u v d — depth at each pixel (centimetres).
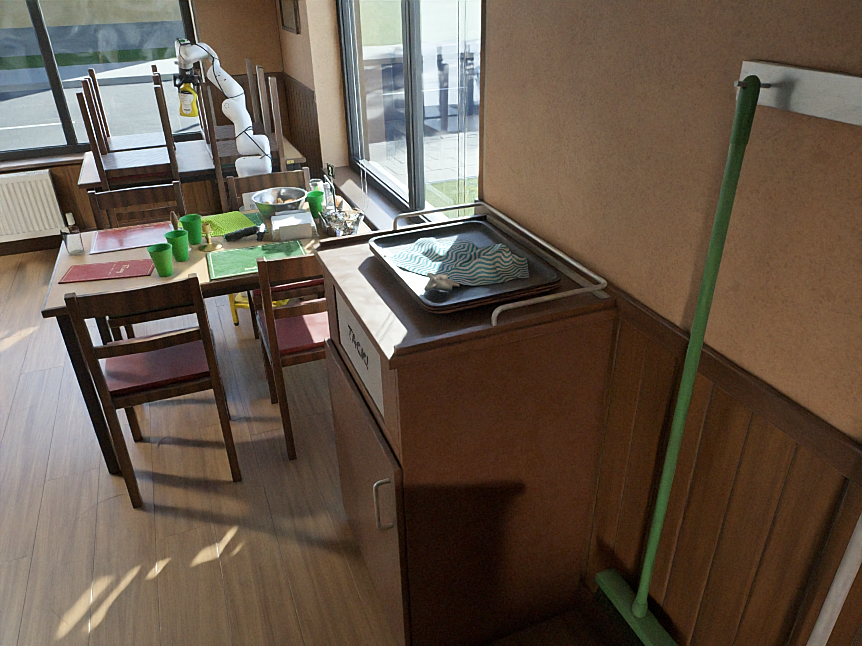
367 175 376.7
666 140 123.4
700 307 113.5
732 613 132.4
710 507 132.2
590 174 148.0
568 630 188.2
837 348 98.5
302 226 259.9
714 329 121.6
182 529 225.2
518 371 142.5
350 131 395.9
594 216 149.9
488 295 142.4
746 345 115.1
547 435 155.4
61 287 226.3
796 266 102.3
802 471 108.9
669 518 145.8
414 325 138.7
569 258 154.7
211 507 234.3
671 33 116.8
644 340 141.3
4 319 365.1
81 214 456.0
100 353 206.0
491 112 186.3
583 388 152.9
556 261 163.2
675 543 145.9
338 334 181.3
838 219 94.2
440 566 161.7
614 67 133.0
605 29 133.3
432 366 132.7
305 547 217.1
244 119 322.8
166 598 200.5
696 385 128.8
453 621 173.8
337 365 180.6
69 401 293.9
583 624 189.8
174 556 214.9
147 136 401.0
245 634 189.1
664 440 141.9
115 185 347.4
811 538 109.9
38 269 426.0
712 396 125.3
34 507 235.9
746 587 127.1
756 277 110.1
